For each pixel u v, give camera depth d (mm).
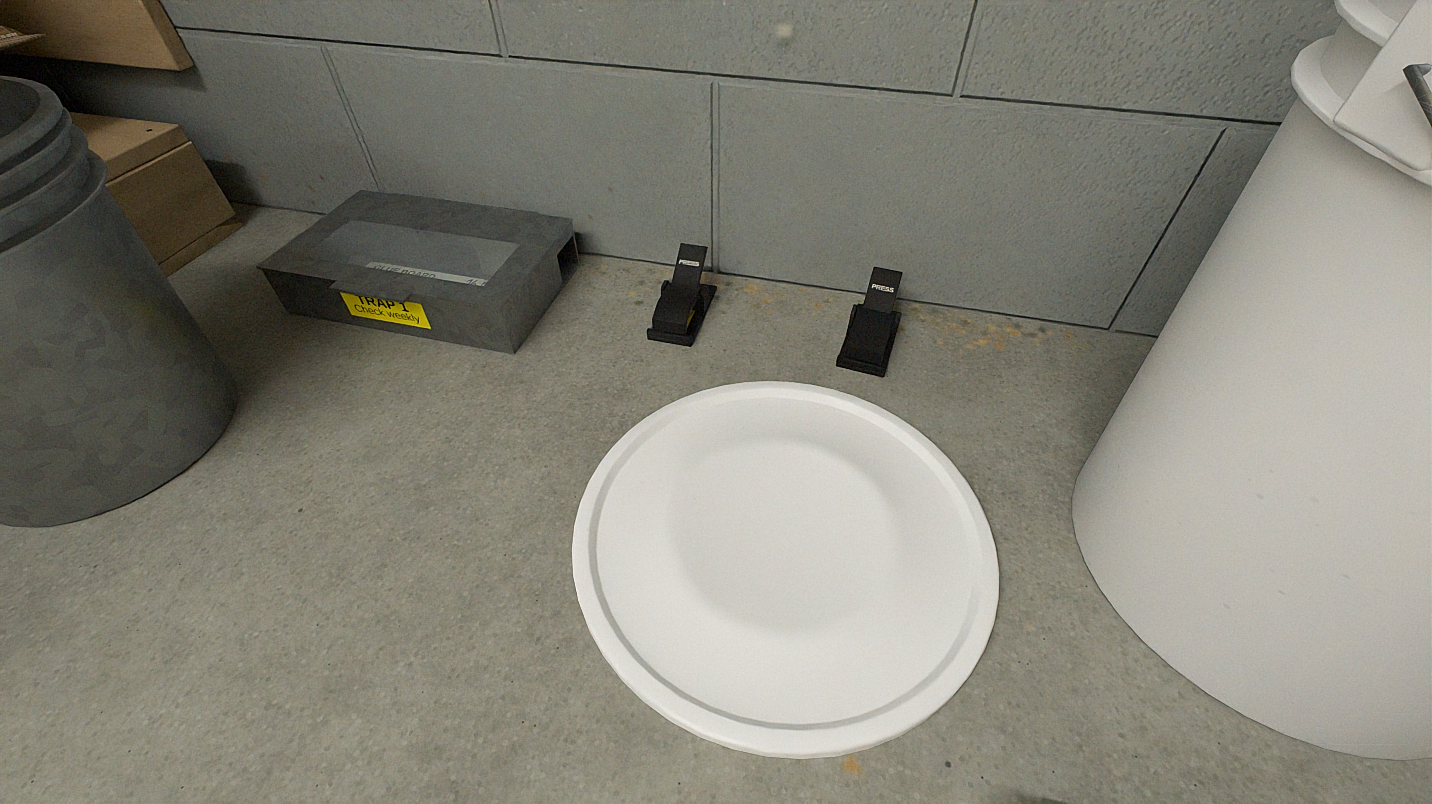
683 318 595
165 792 348
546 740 366
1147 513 373
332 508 480
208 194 724
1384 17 234
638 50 548
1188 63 455
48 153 377
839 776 352
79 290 405
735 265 680
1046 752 360
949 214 579
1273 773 352
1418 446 241
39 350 395
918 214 587
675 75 555
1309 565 294
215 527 469
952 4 467
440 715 375
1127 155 507
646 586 428
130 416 454
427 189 716
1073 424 536
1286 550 300
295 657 400
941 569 436
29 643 408
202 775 354
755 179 604
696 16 517
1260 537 308
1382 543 266
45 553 454
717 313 646
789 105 548
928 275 628
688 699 372
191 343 501
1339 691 321
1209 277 331
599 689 385
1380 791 345
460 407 554
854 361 576
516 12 552
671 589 427
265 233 760
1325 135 257
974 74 495
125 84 723
